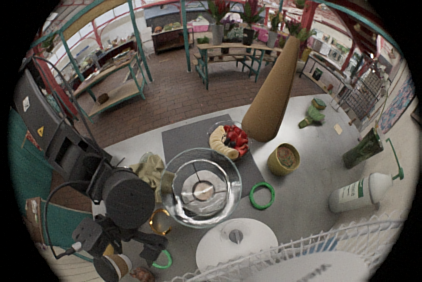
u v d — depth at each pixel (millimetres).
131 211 91
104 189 83
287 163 283
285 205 263
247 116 363
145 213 105
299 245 189
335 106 531
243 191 288
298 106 486
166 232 218
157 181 285
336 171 301
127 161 326
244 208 267
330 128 421
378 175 80
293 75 207
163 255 189
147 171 295
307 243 187
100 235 65
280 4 1171
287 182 298
